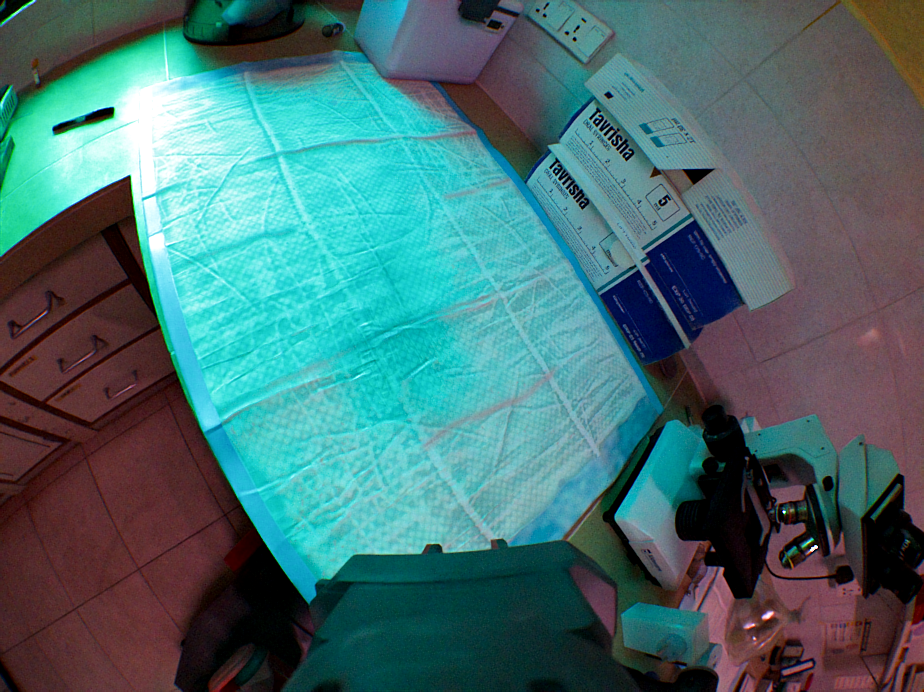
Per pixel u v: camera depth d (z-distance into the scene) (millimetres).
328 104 437
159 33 319
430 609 88
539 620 77
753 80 307
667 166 381
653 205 441
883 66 122
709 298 439
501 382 410
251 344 295
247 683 455
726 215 368
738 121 361
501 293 448
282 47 443
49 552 425
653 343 518
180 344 260
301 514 269
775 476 334
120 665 415
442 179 480
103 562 559
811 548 199
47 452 492
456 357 394
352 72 477
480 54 545
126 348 575
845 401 386
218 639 581
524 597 92
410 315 383
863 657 316
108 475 678
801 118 283
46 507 481
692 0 289
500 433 387
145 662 485
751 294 385
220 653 564
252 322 300
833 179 289
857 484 165
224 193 322
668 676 371
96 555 552
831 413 414
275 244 334
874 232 266
